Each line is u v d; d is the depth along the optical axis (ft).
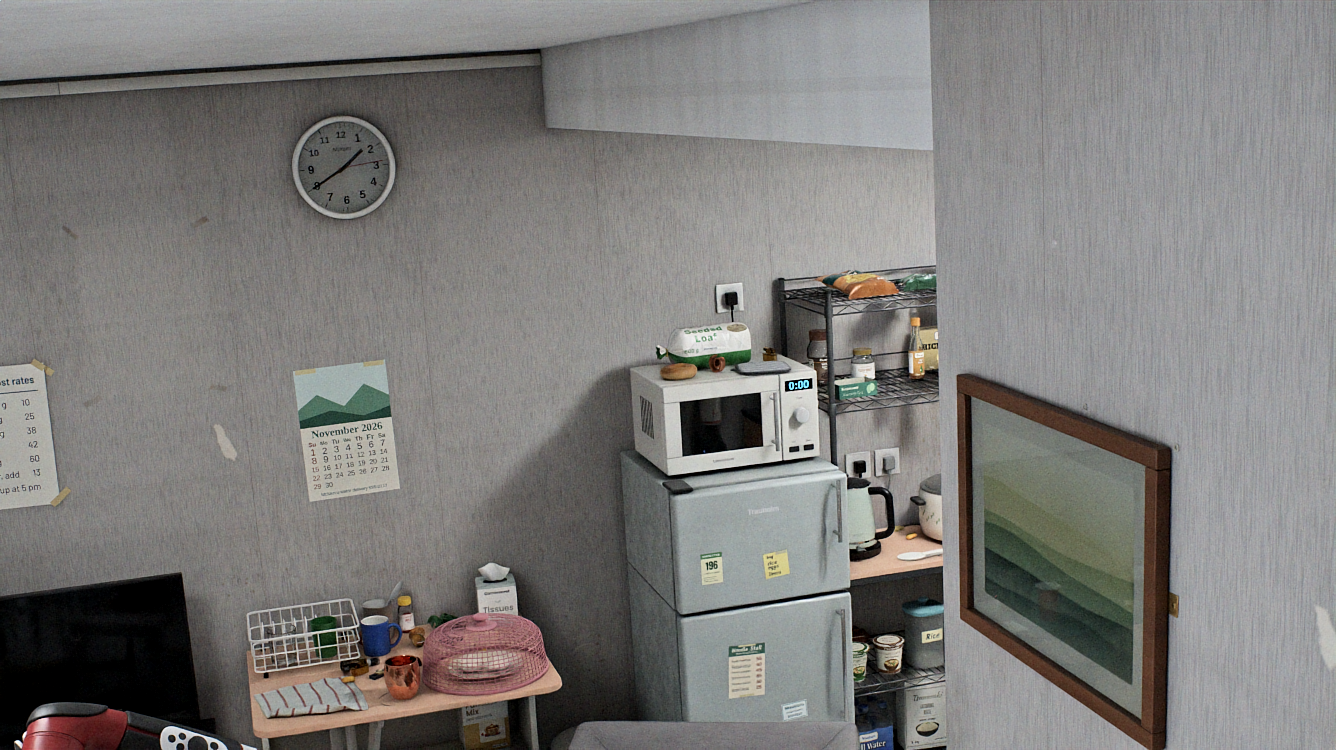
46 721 7.174
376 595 14.875
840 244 15.616
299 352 14.271
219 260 13.926
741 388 14.006
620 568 15.542
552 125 14.263
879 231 15.714
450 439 14.819
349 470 14.590
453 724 15.226
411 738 15.127
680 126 10.434
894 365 16.020
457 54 14.213
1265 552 4.873
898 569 14.927
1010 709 6.694
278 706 13.149
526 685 13.314
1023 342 6.236
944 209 6.783
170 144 13.634
